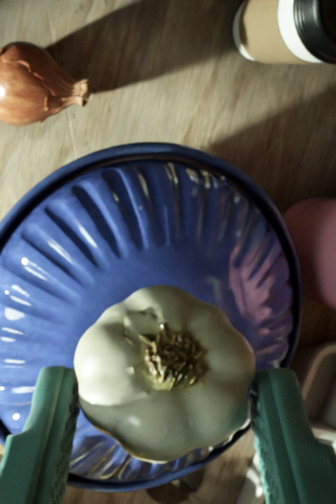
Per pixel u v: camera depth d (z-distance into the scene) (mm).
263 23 404
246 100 475
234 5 450
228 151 485
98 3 430
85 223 379
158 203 385
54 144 453
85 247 380
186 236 385
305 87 482
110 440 419
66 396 177
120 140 463
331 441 563
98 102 451
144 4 436
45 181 389
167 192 386
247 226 407
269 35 403
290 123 489
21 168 454
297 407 164
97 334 172
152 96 458
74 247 379
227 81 467
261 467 163
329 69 482
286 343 450
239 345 171
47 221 384
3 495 146
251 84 472
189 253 386
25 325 389
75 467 441
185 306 173
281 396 168
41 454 157
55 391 179
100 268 379
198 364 167
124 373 167
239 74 467
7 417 425
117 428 171
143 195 383
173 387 166
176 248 383
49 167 458
